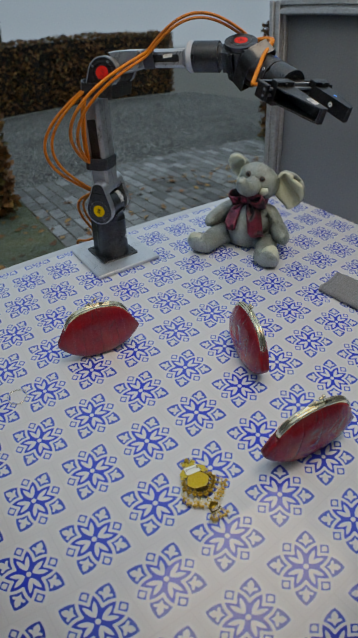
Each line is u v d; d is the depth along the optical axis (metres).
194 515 0.419
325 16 0.906
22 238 2.735
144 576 0.358
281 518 0.409
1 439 0.509
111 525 0.409
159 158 4.345
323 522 0.399
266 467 0.469
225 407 0.557
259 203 0.890
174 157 4.366
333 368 0.610
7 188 2.946
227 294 0.798
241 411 0.549
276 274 0.856
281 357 0.639
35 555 0.374
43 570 0.360
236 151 4.551
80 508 0.427
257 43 0.583
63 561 0.370
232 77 0.654
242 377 0.606
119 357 0.653
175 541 0.392
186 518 0.416
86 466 0.477
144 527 0.407
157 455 0.492
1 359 0.649
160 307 0.768
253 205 0.900
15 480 0.455
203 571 0.362
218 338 0.686
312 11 0.892
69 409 0.559
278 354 0.646
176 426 0.531
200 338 0.688
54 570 0.361
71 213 3.080
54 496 0.439
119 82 0.716
